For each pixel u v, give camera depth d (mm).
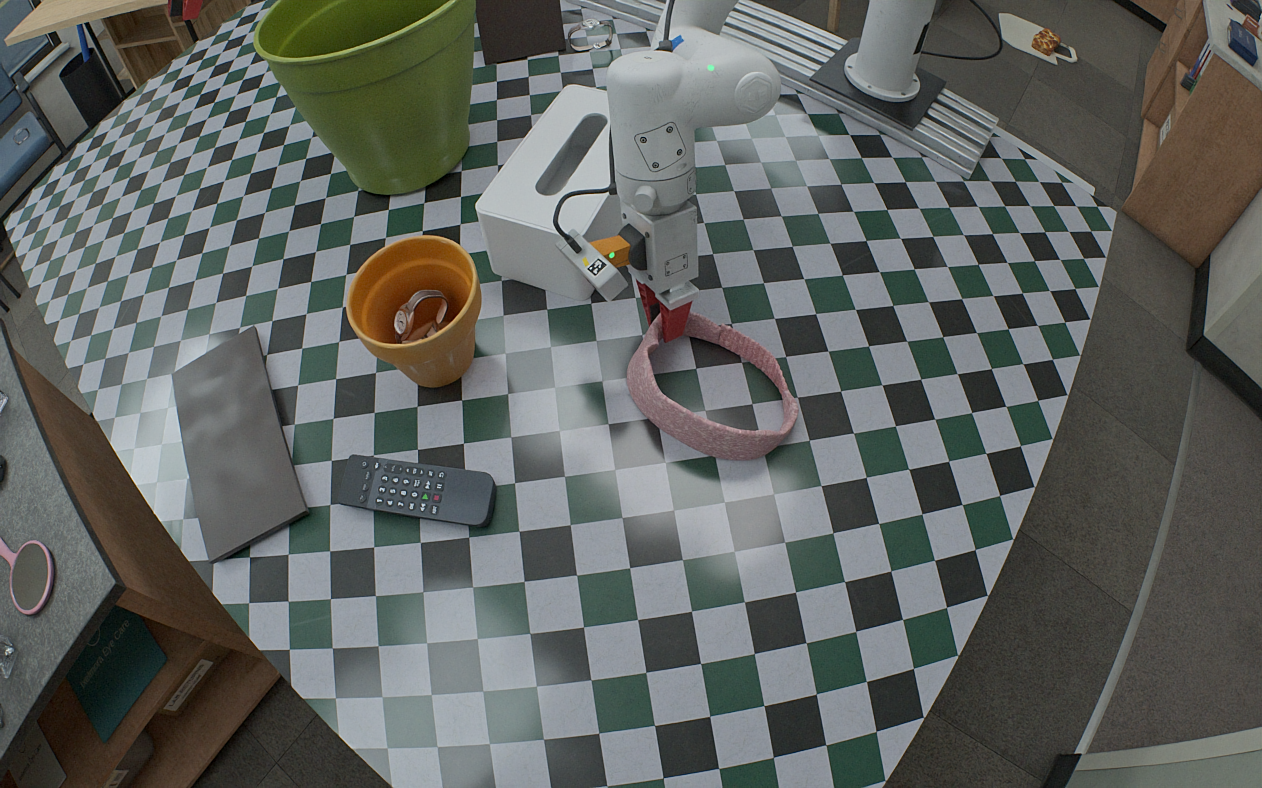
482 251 856
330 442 733
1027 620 1381
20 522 723
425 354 658
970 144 913
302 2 756
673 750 586
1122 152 2186
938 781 1222
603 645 635
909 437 734
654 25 1082
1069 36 2616
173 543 1155
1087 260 865
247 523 667
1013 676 1321
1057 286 839
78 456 968
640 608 652
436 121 804
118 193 961
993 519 686
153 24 1633
